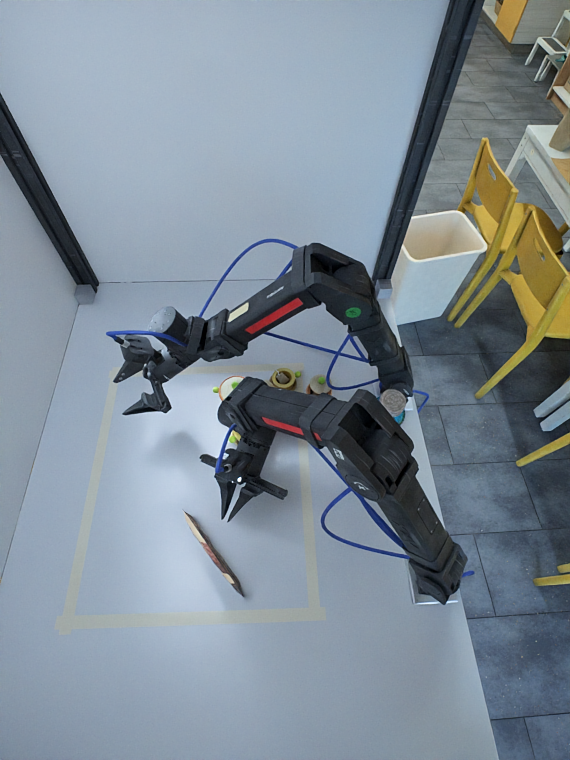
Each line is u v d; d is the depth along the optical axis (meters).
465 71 3.836
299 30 0.641
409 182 0.837
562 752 1.301
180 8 0.611
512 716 1.348
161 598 0.711
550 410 1.862
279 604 0.710
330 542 0.765
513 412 1.945
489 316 2.255
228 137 0.780
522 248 1.596
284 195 0.894
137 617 0.695
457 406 1.956
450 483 1.759
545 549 1.625
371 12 0.625
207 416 0.896
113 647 0.672
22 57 0.654
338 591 0.722
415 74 0.701
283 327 1.029
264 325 0.669
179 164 0.822
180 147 0.793
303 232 0.983
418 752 0.610
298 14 0.623
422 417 1.922
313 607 0.708
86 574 0.728
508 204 1.629
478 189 1.860
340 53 0.670
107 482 0.815
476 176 1.904
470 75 3.795
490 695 1.376
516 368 2.078
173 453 0.850
